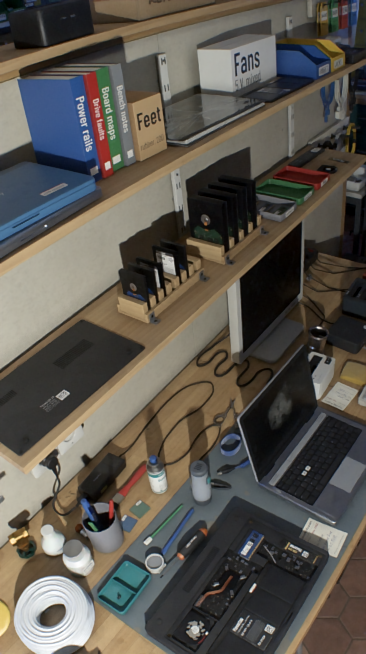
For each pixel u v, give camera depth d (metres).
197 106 1.180
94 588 1.134
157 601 1.097
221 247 1.289
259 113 1.138
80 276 1.201
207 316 1.725
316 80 1.349
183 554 1.160
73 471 1.395
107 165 0.908
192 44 1.256
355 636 1.675
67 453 1.352
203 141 1.018
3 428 0.943
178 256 1.215
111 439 1.495
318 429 1.415
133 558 1.187
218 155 1.498
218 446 1.428
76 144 0.862
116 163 0.932
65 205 0.791
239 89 1.264
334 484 1.266
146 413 1.556
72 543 1.147
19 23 0.875
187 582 1.100
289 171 1.729
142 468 1.382
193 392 1.605
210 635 1.002
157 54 1.171
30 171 0.878
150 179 0.910
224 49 1.195
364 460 1.311
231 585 1.088
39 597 1.071
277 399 1.311
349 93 2.017
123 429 1.515
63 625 1.019
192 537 1.190
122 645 1.025
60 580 1.101
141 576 1.147
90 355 1.083
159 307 1.166
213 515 1.259
